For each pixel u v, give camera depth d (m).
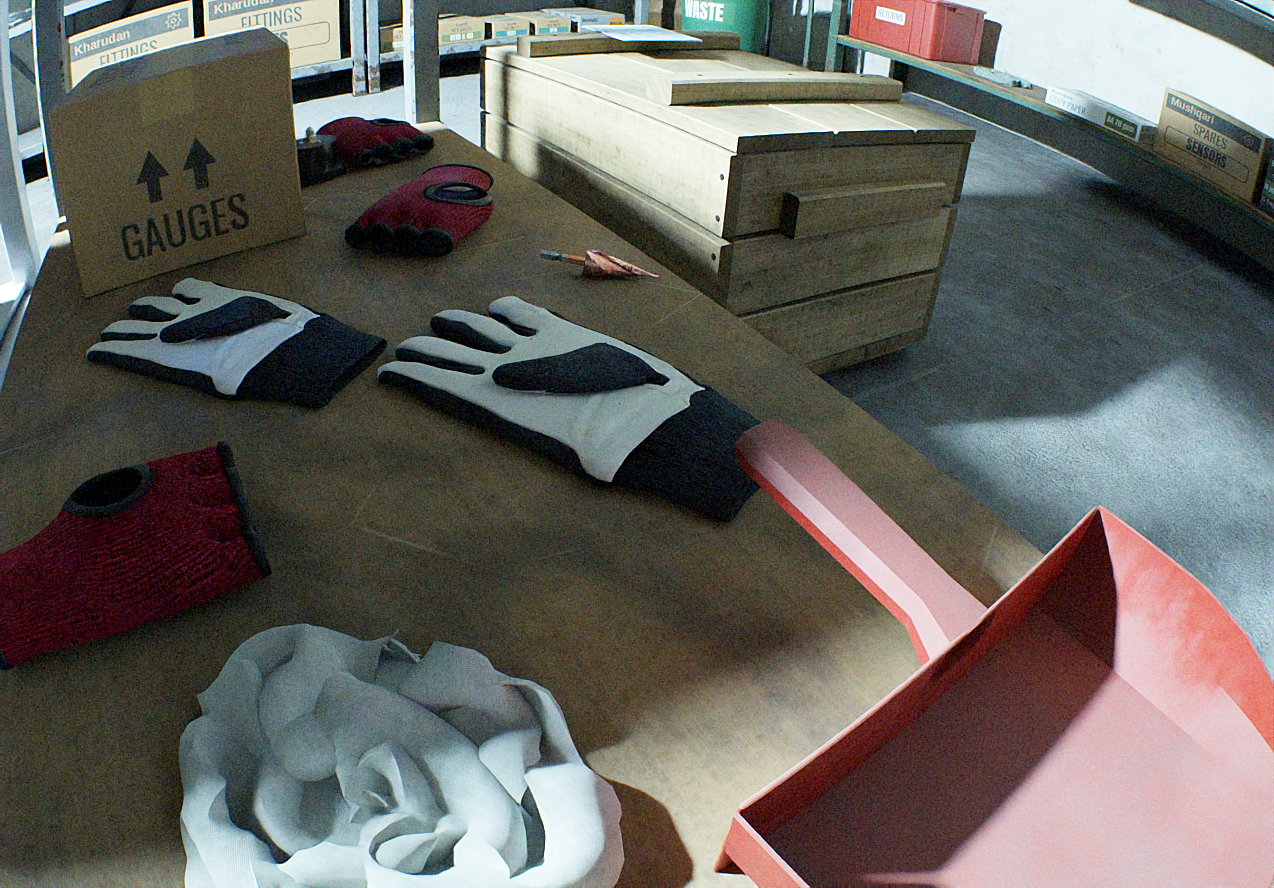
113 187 0.500
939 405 0.826
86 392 0.427
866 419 0.445
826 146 0.624
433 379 0.432
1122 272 1.256
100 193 0.495
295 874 0.199
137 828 0.212
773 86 0.687
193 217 0.559
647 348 0.493
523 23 2.133
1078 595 0.316
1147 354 0.987
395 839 0.218
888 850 0.233
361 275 0.564
